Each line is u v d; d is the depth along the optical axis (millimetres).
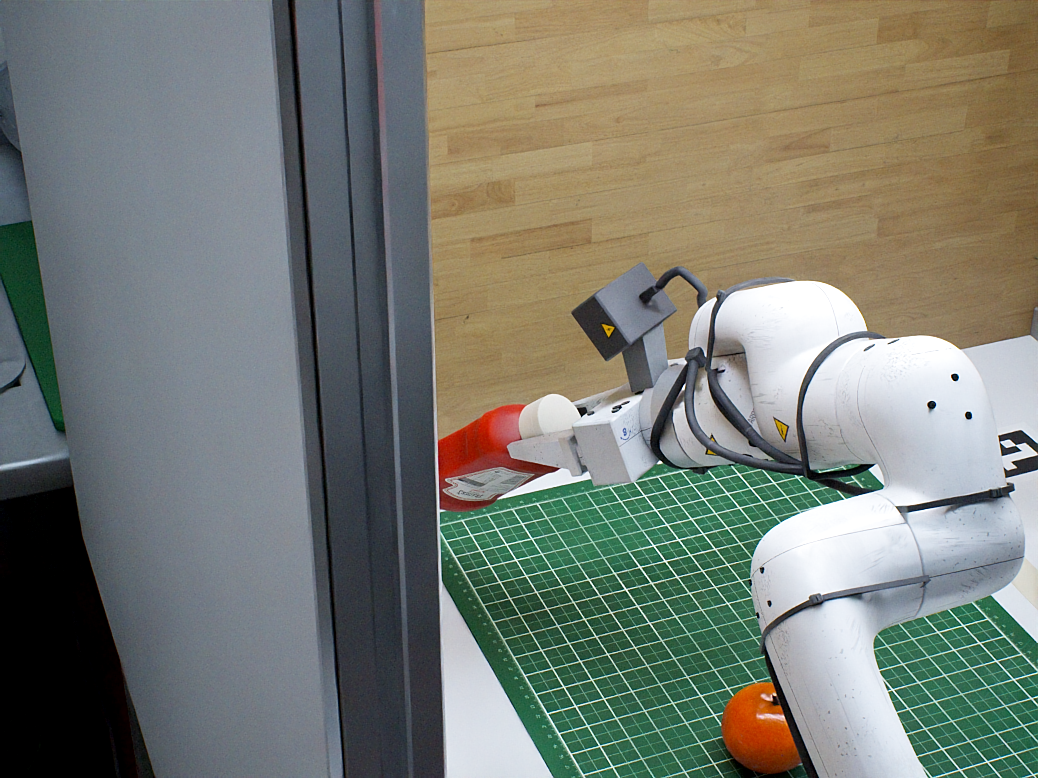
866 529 1050
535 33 1607
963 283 1941
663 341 1352
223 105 598
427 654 645
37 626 2588
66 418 1591
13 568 1945
